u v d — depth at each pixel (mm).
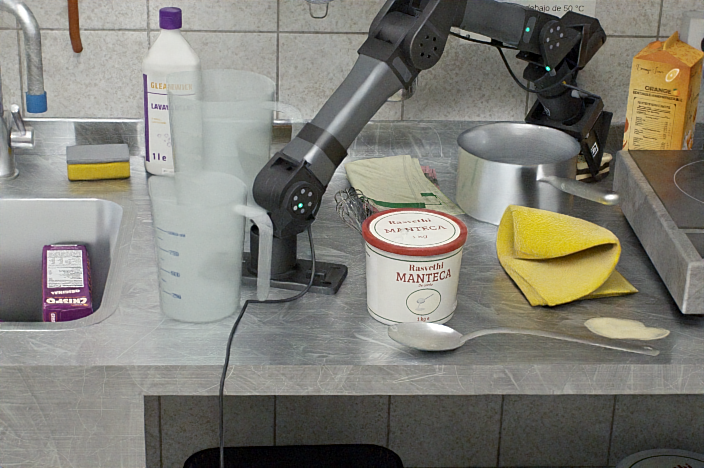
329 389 1682
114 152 2190
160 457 2528
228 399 2488
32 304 2162
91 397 1674
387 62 1855
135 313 1775
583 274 1867
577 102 2142
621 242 2018
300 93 2270
